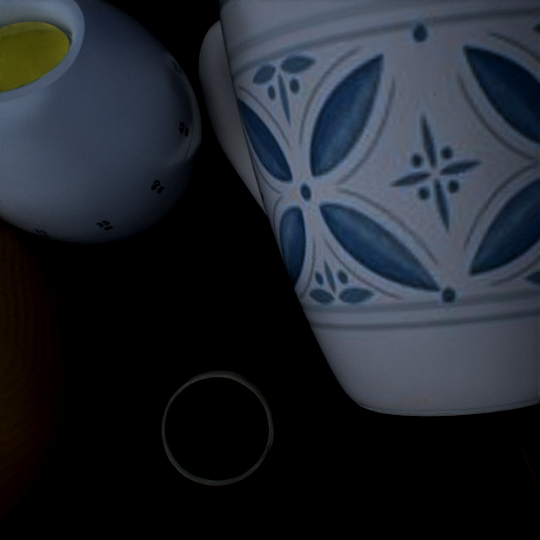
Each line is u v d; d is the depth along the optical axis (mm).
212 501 246
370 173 174
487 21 165
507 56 167
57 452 218
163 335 252
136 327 253
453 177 171
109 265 256
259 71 187
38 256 222
